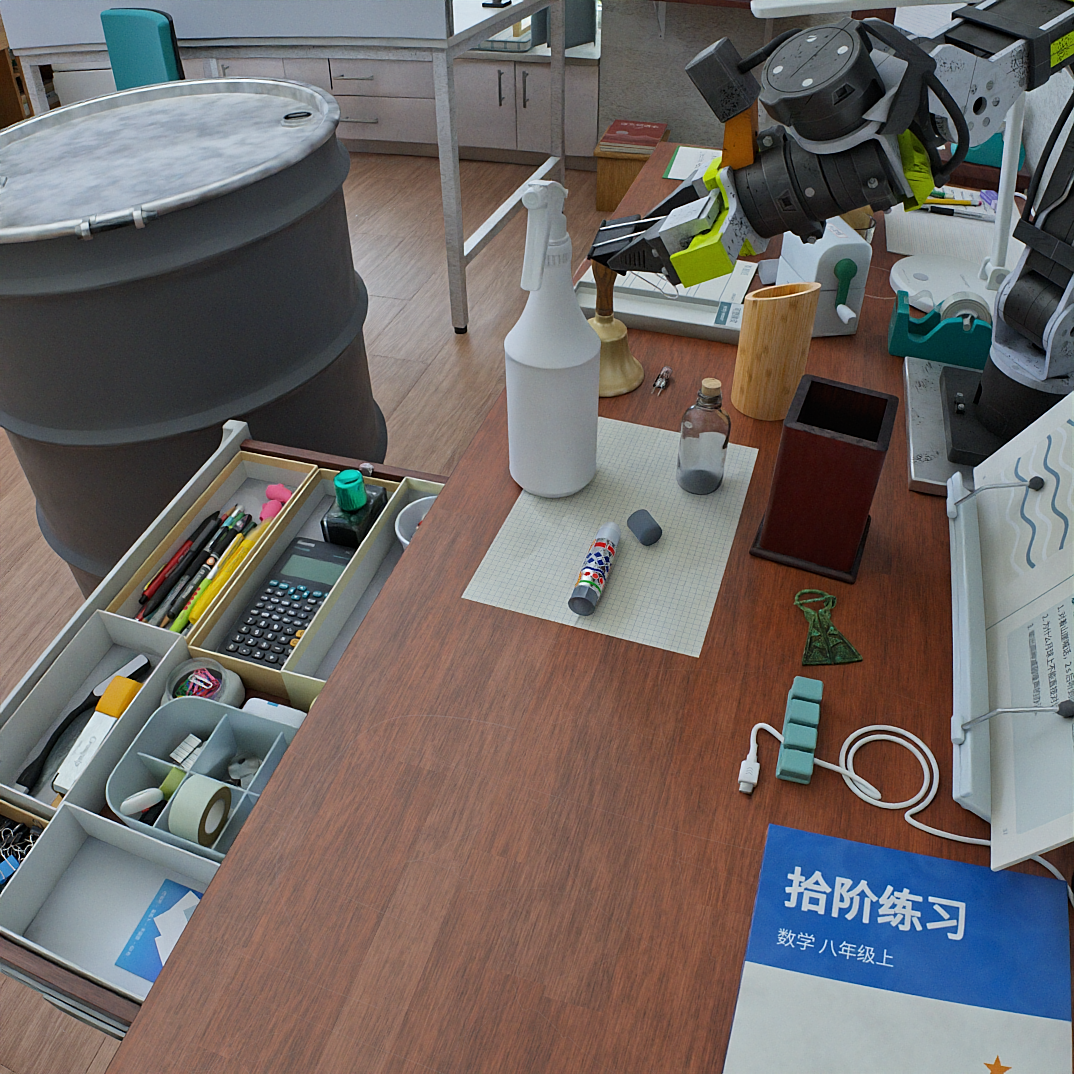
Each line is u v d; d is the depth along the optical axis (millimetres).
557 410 681
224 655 730
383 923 484
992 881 480
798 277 925
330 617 770
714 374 887
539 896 497
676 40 2835
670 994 453
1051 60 486
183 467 1214
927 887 481
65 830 612
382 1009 448
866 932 463
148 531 815
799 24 2676
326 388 1316
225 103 1347
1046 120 1275
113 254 989
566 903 494
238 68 3339
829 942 460
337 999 451
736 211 544
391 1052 430
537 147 3242
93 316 1033
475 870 509
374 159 3437
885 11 1827
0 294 992
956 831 518
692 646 632
